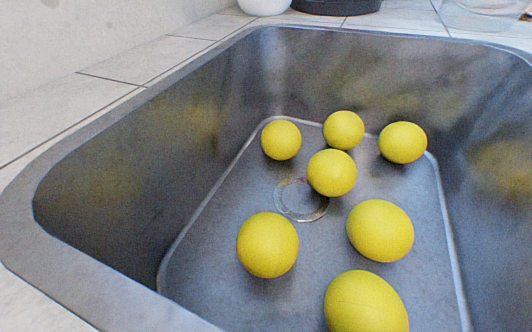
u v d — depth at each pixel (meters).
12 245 0.108
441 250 0.271
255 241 0.219
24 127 0.183
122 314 0.087
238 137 0.389
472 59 0.310
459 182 0.303
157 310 0.088
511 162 0.231
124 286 0.094
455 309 0.228
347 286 0.192
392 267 0.258
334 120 0.369
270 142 0.348
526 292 0.177
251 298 0.238
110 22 0.287
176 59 0.284
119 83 0.238
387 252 0.227
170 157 0.249
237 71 0.343
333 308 0.189
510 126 0.248
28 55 0.225
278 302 0.235
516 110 0.247
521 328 0.173
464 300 0.231
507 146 0.243
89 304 0.090
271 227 0.225
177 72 0.250
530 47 0.291
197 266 0.263
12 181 0.138
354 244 0.249
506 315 0.187
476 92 0.316
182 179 0.275
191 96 0.260
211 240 0.285
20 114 0.197
